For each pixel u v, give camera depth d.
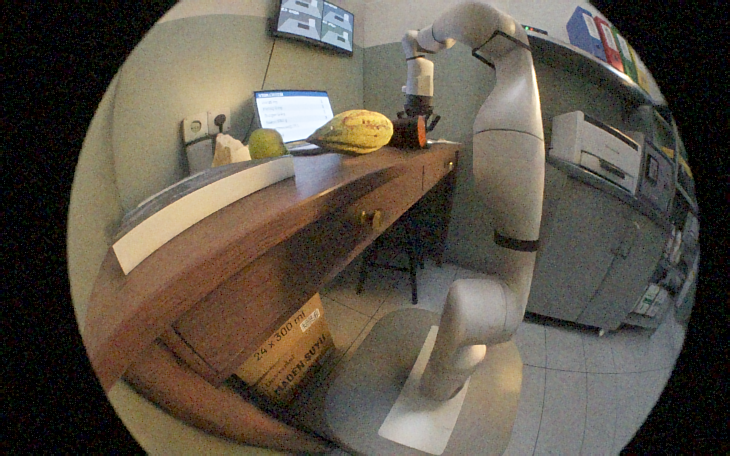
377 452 0.262
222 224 0.110
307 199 0.143
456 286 0.243
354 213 0.272
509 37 0.120
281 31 0.382
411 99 0.464
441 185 1.132
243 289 0.142
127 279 0.050
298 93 0.534
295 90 0.522
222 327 0.123
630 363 0.326
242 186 0.153
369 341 0.528
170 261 0.072
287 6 0.310
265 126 0.462
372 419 0.335
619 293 0.466
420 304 1.028
